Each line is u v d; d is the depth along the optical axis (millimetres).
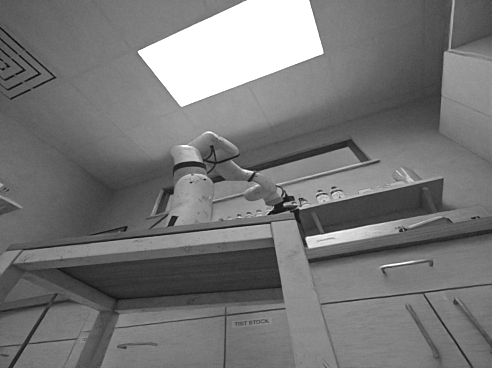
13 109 2200
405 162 1637
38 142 2391
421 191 1241
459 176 1404
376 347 492
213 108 2205
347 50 1855
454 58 1299
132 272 471
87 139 2448
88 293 507
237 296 531
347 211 1363
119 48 1835
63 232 2241
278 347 554
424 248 606
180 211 556
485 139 1348
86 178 2719
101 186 2860
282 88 2072
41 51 1847
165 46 1818
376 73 1984
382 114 2180
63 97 2119
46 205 2207
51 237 2130
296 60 1897
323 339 219
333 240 891
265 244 338
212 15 1675
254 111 2230
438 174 1467
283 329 579
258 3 1629
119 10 1661
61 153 2569
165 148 2539
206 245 339
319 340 219
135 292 551
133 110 2215
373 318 531
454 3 1176
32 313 941
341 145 2141
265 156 2346
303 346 218
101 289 536
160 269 462
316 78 2011
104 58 1887
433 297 522
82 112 2227
